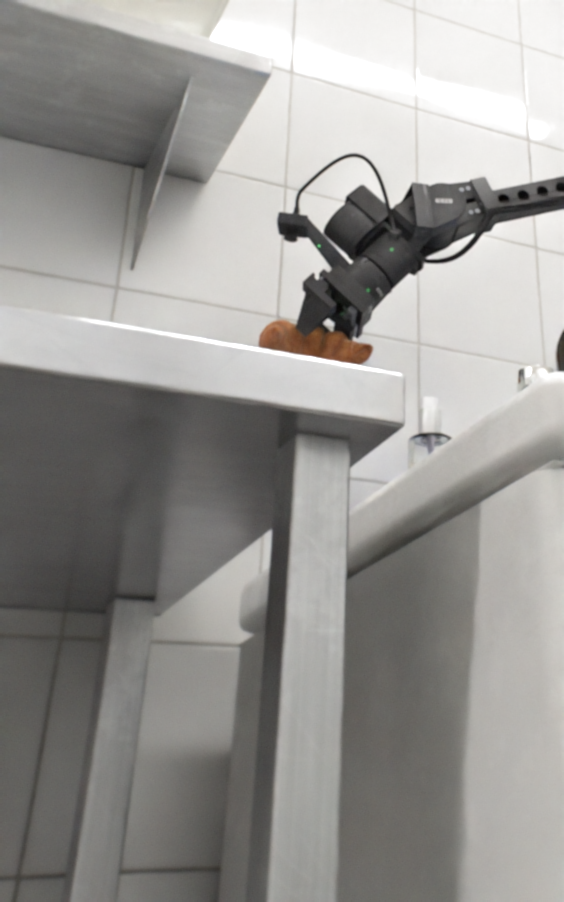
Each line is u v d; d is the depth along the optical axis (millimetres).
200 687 1210
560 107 1894
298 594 696
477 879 667
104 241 1396
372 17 1790
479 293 1627
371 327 1515
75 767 1127
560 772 618
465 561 758
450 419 1504
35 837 1089
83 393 681
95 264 1377
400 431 1461
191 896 1123
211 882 1136
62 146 1418
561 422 700
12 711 1125
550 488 692
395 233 1317
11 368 648
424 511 836
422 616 798
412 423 1475
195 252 1446
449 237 1376
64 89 1318
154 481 828
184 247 1443
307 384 725
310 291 1245
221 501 874
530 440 717
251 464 801
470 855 679
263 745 672
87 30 1230
